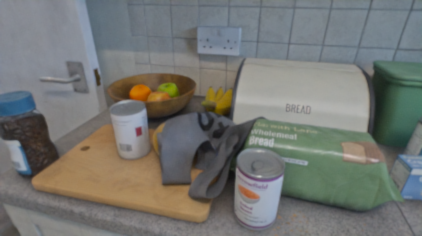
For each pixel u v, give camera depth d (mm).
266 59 736
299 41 750
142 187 443
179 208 399
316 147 392
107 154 535
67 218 437
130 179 462
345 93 573
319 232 384
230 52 787
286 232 384
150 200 414
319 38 732
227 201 441
